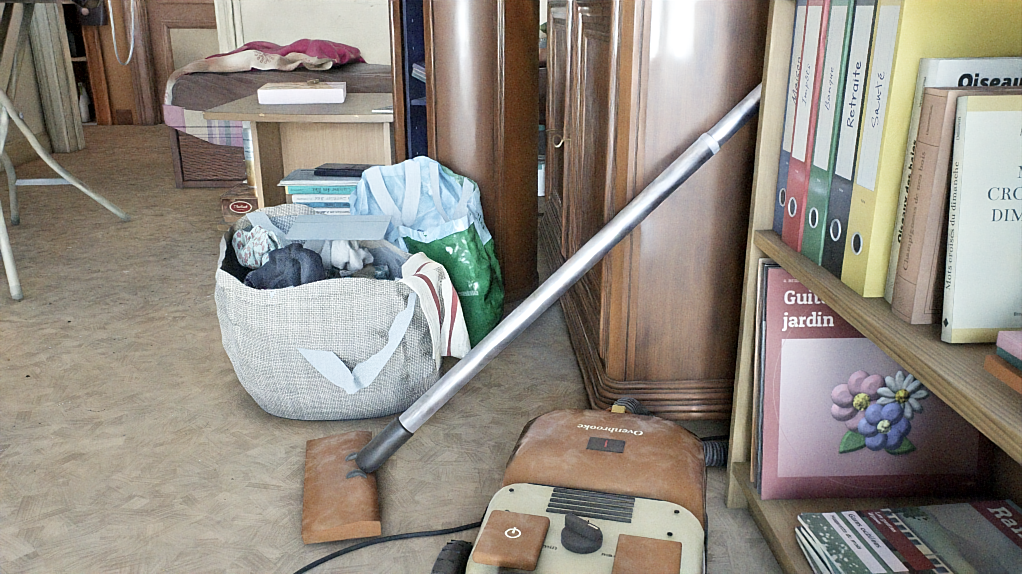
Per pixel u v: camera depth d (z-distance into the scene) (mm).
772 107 1080
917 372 721
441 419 1540
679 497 941
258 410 1576
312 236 1621
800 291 1107
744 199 1386
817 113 970
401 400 1538
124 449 1440
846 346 1120
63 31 4263
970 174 723
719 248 1410
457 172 2022
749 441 1232
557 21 2351
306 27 4209
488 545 822
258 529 1219
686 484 958
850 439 1137
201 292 2227
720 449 1363
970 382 672
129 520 1242
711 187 1377
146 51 5219
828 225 949
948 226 744
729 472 1251
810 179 992
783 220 1067
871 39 844
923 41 789
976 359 716
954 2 779
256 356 1449
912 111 806
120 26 5167
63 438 1478
